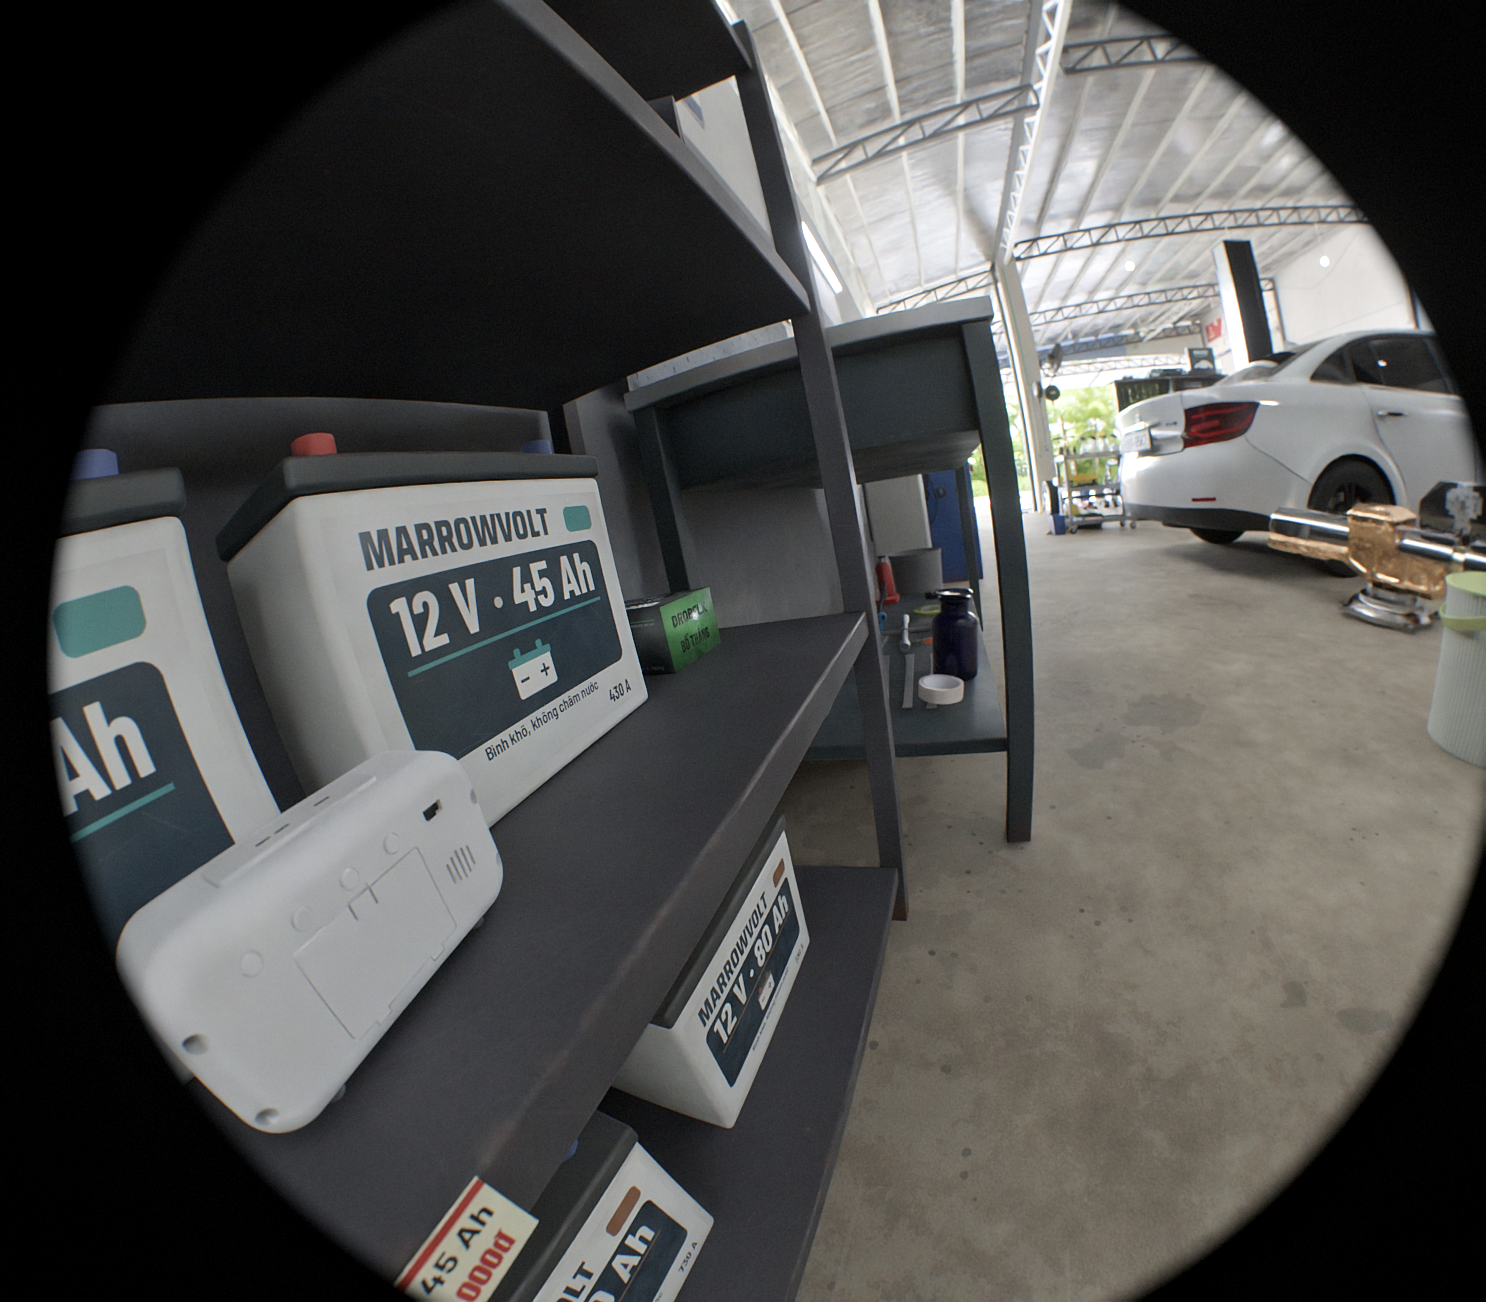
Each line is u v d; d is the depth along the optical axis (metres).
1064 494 16.358
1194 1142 0.274
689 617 0.504
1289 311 8.227
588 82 0.134
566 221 0.237
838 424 0.526
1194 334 13.298
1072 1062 0.418
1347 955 0.357
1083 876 0.695
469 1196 0.066
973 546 2.009
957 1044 0.490
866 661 0.605
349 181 0.133
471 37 0.090
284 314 0.198
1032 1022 0.487
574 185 0.205
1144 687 1.254
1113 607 2.056
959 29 2.247
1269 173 4.139
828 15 2.098
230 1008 0.062
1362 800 0.562
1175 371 4.815
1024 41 2.384
